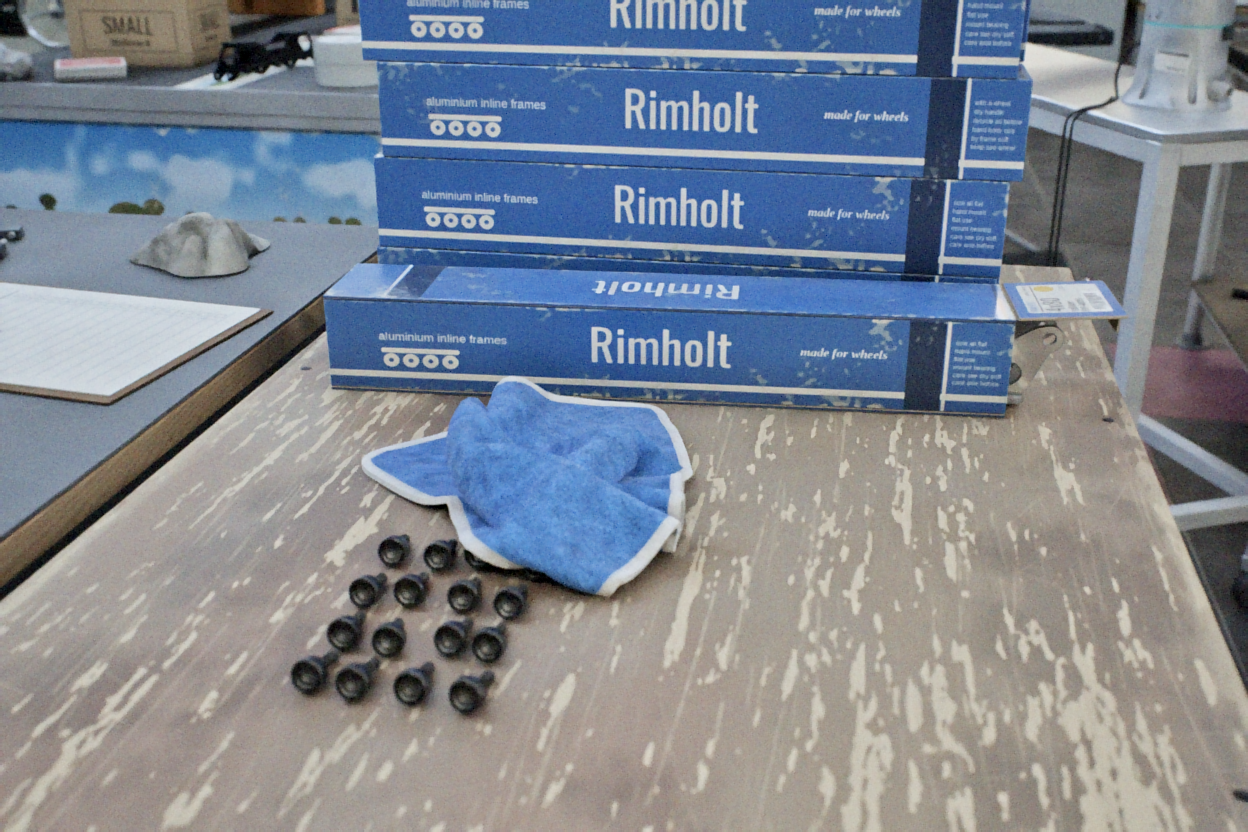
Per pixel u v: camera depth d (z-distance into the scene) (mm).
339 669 678
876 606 735
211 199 2482
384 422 972
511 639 704
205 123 2419
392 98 1075
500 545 743
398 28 1054
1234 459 2839
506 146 1074
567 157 1068
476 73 1056
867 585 756
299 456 917
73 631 711
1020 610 732
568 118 1056
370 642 701
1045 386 1040
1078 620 722
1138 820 573
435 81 1064
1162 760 611
